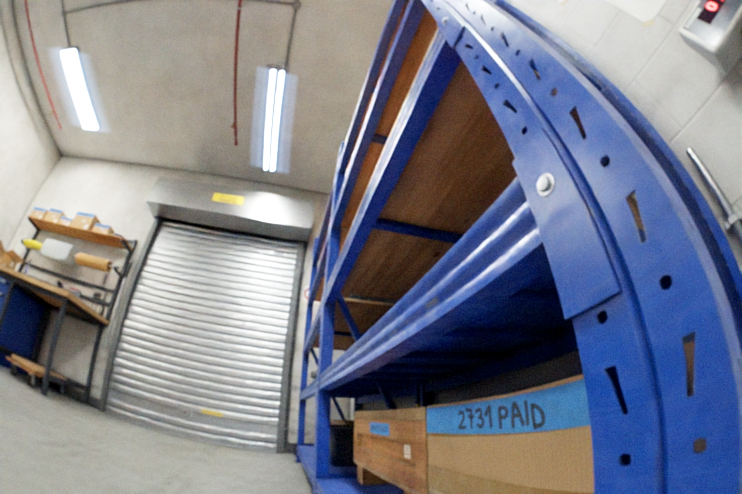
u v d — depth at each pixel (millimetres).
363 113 1365
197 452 1443
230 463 1367
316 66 2361
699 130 315
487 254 232
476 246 254
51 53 1469
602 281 121
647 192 101
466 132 599
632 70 466
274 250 3175
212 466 1190
